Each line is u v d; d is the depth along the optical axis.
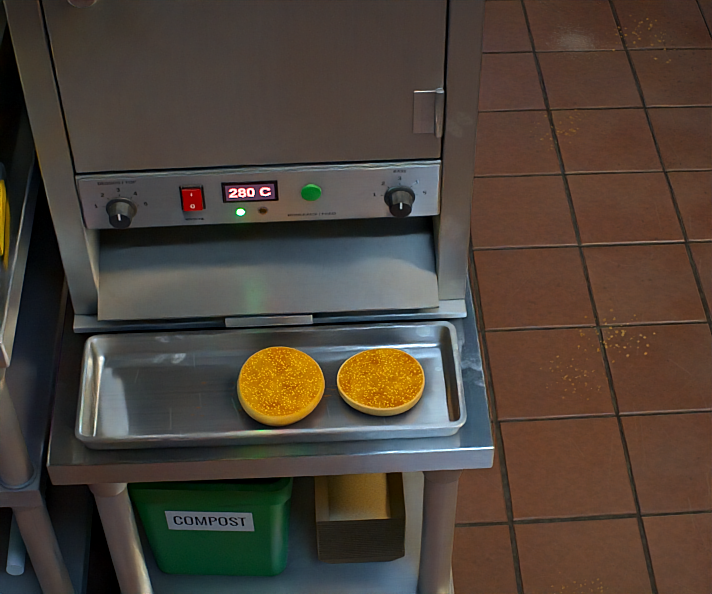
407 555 1.887
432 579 1.788
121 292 1.587
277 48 1.341
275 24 1.320
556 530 2.089
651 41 2.937
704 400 2.258
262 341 1.604
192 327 1.613
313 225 1.622
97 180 1.455
